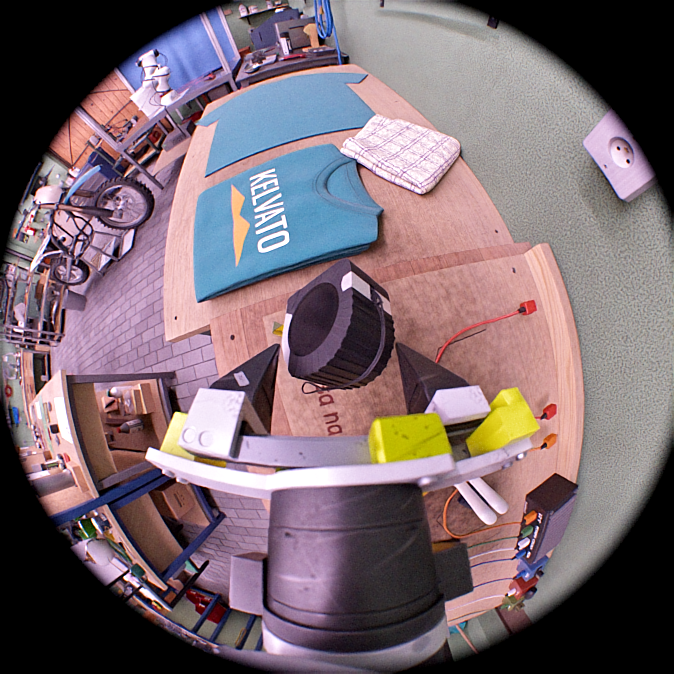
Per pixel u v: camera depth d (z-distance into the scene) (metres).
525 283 0.266
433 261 0.289
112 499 0.347
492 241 0.329
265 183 0.328
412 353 0.129
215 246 0.322
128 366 1.230
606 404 0.150
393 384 0.262
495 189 0.315
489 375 0.255
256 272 0.302
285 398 0.266
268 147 0.377
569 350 0.211
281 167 0.331
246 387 0.091
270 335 0.276
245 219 0.326
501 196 0.309
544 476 0.222
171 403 1.175
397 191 0.349
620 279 0.112
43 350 1.235
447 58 0.155
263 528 1.045
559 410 0.235
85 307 1.376
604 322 0.157
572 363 0.205
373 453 0.059
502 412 0.066
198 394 0.073
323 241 0.304
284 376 0.269
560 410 0.232
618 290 0.120
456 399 0.078
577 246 0.180
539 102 0.089
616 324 0.133
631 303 0.098
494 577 0.184
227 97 0.471
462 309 0.267
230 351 0.289
